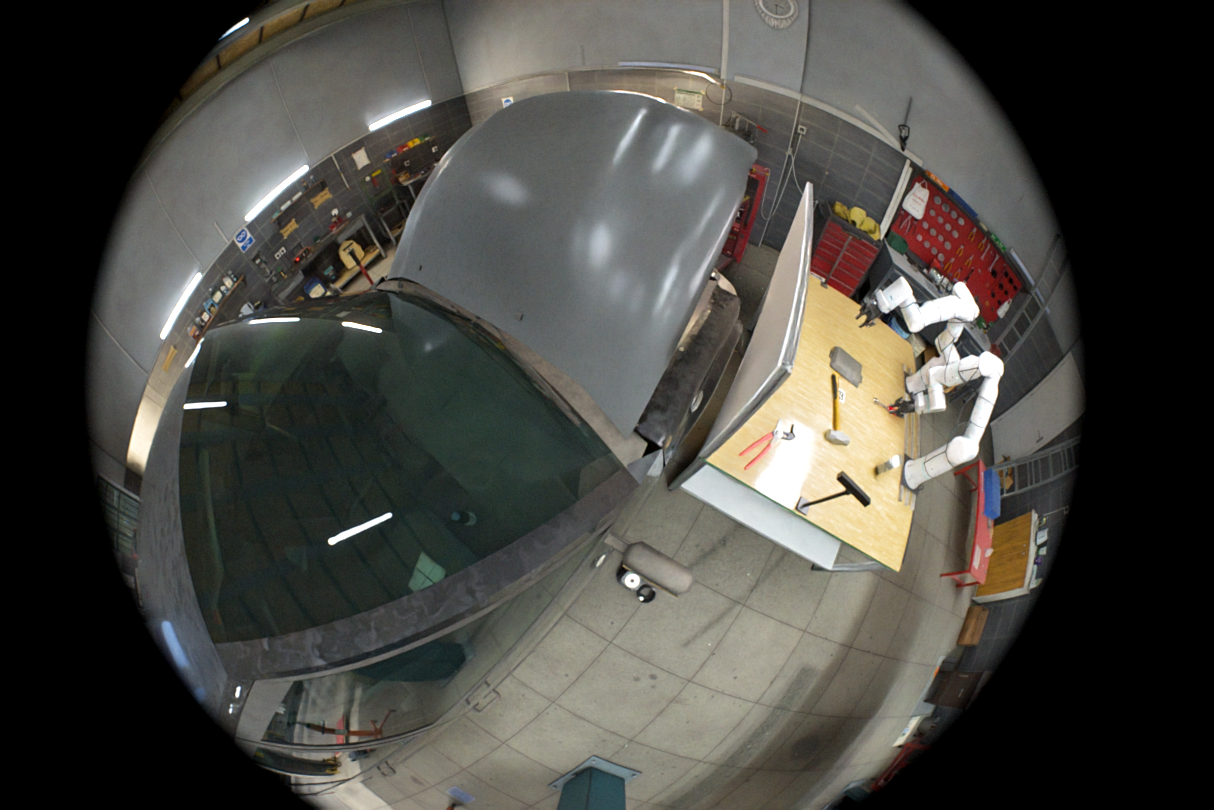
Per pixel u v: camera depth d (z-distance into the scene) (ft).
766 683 3.002
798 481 3.070
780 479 3.129
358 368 3.087
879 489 2.719
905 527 2.269
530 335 2.700
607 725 3.007
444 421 2.859
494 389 2.997
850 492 2.008
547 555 1.495
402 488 3.429
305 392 3.643
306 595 1.722
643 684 3.531
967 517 2.921
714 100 6.153
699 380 2.958
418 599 0.962
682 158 2.083
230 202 3.784
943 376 2.046
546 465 2.592
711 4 2.696
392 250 12.095
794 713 2.239
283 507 2.488
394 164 10.355
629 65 6.264
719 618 4.103
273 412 3.095
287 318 6.239
